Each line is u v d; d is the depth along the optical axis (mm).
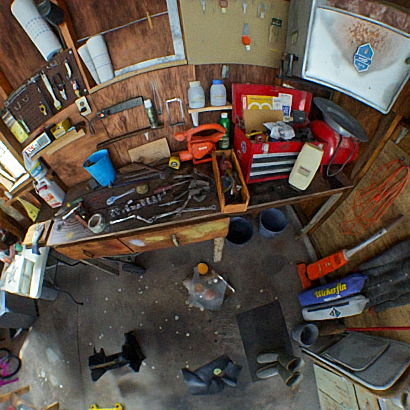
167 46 471
